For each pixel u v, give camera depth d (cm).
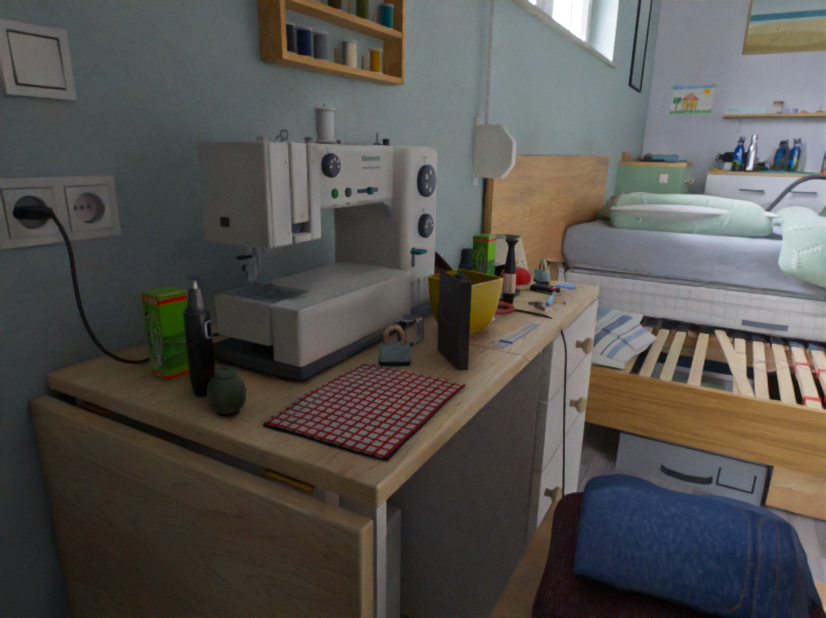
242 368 73.9
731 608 56.9
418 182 88.7
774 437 161.0
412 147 87.4
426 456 56.2
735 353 213.2
